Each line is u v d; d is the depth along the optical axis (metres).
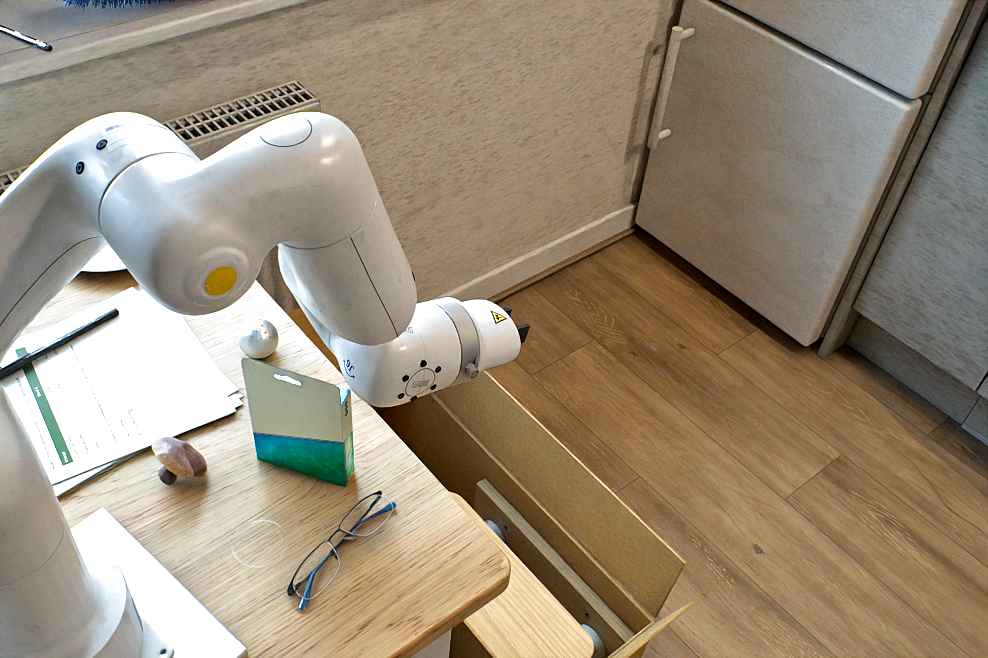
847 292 2.023
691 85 2.062
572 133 2.063
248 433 0.958
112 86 1.318
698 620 1.668
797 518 1.838
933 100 1.698
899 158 1.813
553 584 1.393
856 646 1.653
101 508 0.869
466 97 1.784
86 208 0.612
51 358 1.003
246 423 0.967
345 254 0.636
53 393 0.969
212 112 1.398
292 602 0.829
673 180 2.224
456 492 1.588
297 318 1.483
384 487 0.922
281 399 0.857
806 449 1.963
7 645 0.673
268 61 1.457
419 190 1.853
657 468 1.901
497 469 1.429
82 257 0.665
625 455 1.919
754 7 1.854
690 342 2.165
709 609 1.685
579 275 2.305
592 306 2.229
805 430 1.999
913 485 1.914
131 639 0.742
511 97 1.866
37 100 1.262
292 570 0.851
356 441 0.960
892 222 1.890
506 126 1.908
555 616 1.276
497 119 1.878
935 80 1.695
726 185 2.100
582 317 2.200
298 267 0.651
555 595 1.403
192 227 0.556
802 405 2.050
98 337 1.029
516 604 1.285
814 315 2.055
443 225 1.965
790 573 1.749
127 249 0.572
